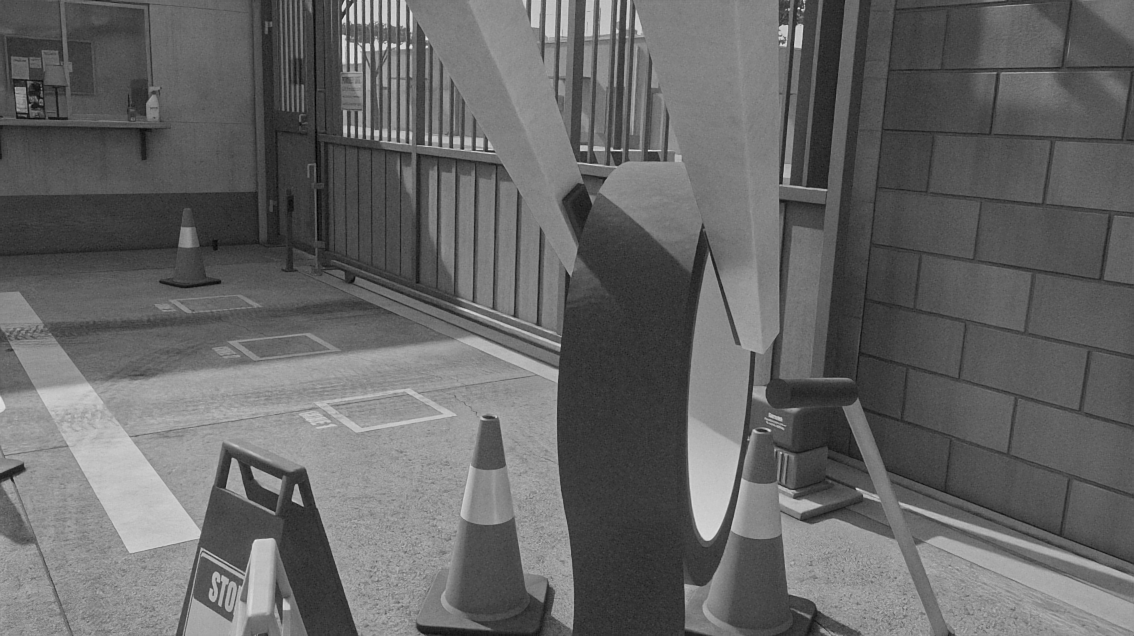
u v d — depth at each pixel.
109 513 2.883
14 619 2.291
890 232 3.372
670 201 0.198
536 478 3.286
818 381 1.037
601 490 0.191
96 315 5.443
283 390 4.172
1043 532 3.000
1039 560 2.805
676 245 0.189
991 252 3.071
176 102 7.776
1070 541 2.941
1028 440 3.027
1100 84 2.757
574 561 0.204
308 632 1.940
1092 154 2.792
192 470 3.241
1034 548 2.883
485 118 0.199
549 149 0.200
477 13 0.177
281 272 7.024
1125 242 2.739
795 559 2.756
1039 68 2.899
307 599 1.879
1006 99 2.986
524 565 2.656
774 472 2.305
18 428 3.581
